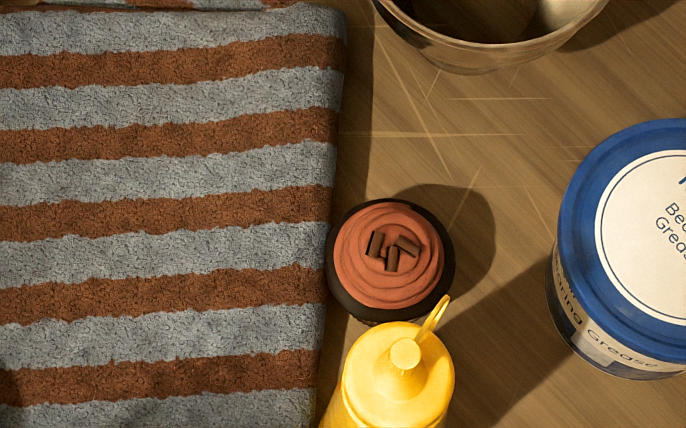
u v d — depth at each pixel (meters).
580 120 0.648
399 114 0.646
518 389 0.599
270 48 0.610
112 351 0.577
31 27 0.611
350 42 0.659
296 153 0.596
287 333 0.576
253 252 0.581
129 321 0.577
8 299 0.581
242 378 0.574
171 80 0.615
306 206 0.590
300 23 0.616
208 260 0.580
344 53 0.632
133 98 0.612
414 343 0.395
